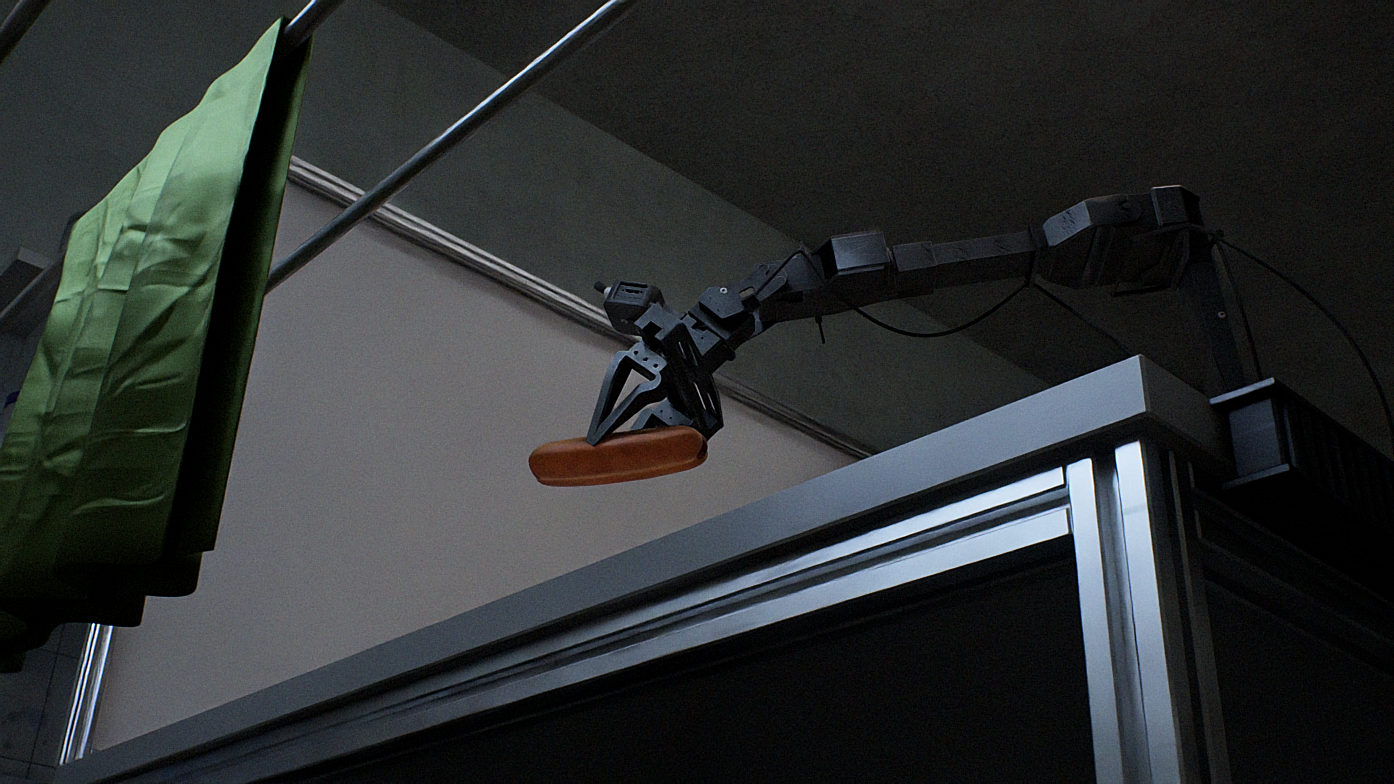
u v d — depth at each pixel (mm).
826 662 896
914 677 915
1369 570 689
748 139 3187
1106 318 3768
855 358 3519
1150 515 596
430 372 1781
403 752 982
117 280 655
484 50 2971
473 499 1762
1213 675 586
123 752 1235
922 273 1274
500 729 920
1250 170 3212
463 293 1859
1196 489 631
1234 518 654
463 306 1852
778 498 747
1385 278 3558
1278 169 3205
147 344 584
